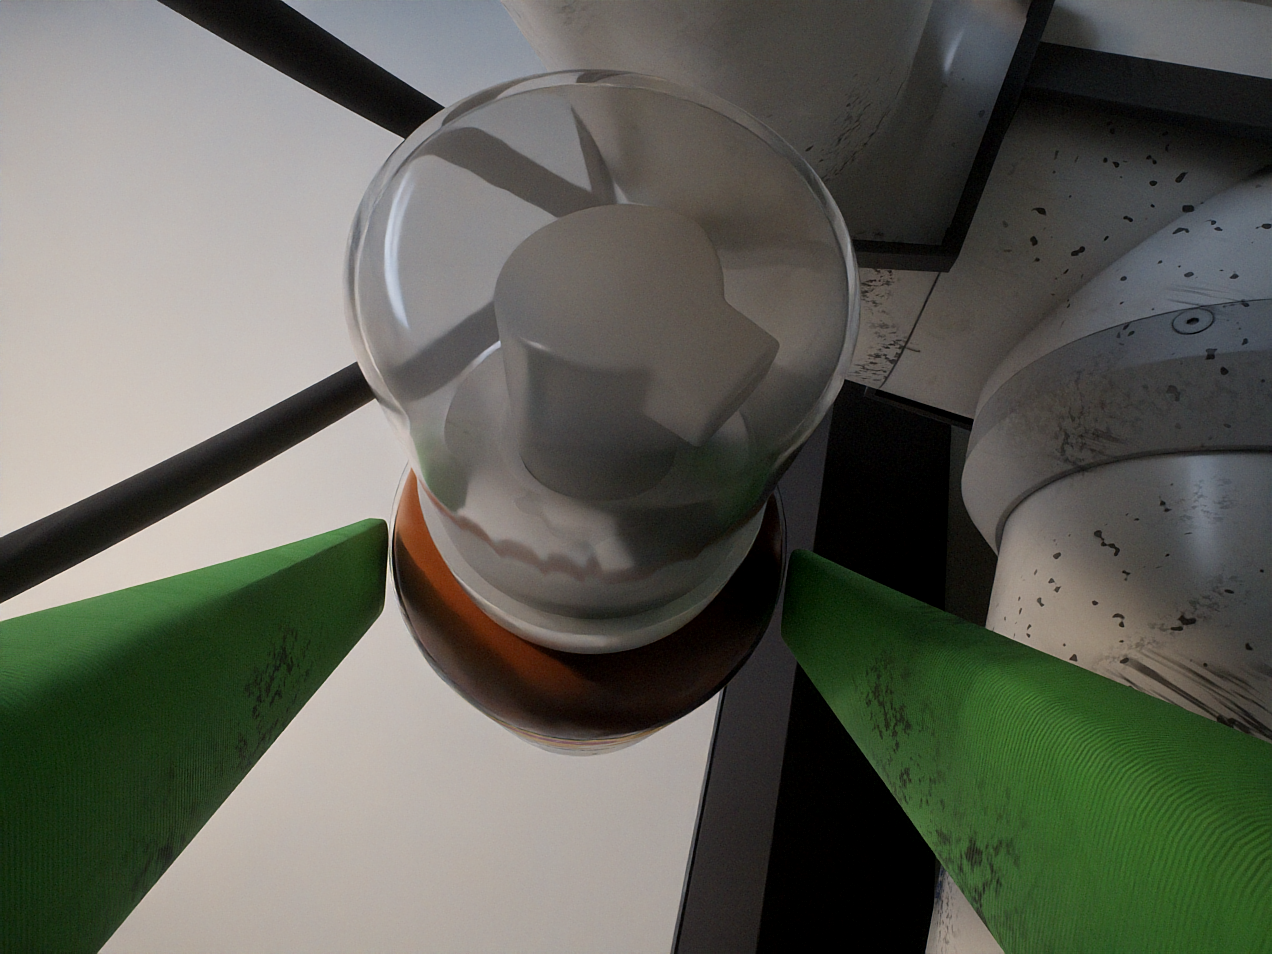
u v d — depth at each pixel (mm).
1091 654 125
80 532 93
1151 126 150
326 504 364
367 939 273
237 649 63
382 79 95
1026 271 163
